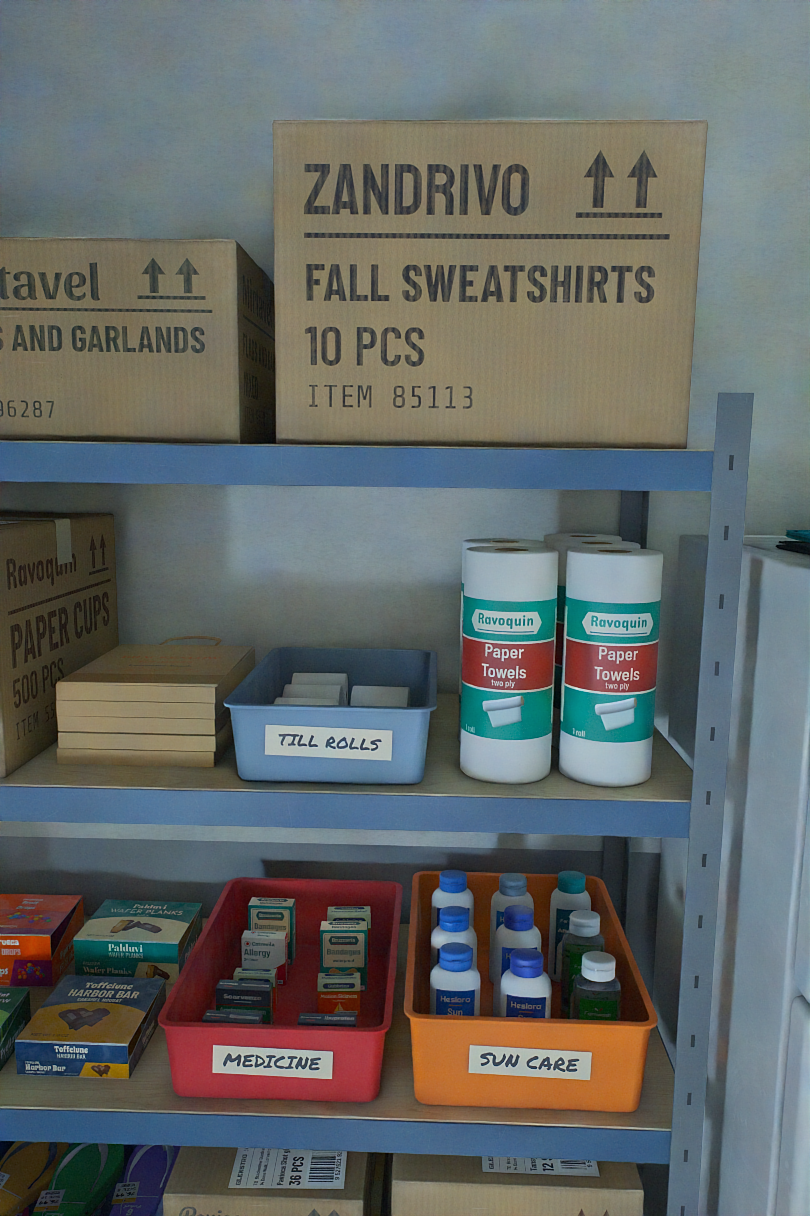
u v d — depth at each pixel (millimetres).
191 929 1474
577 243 977
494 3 1380
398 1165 1187
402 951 1515
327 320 999
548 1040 1122
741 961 1099
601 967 1157
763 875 1030
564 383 1001
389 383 1007
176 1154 1533
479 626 1080
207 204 1439
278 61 1403
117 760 1149
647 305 985
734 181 1408
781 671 986
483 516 1501
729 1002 1141
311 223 983
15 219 1452
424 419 1012
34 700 1168
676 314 986
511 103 1401
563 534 1380
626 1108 1139
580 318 990
